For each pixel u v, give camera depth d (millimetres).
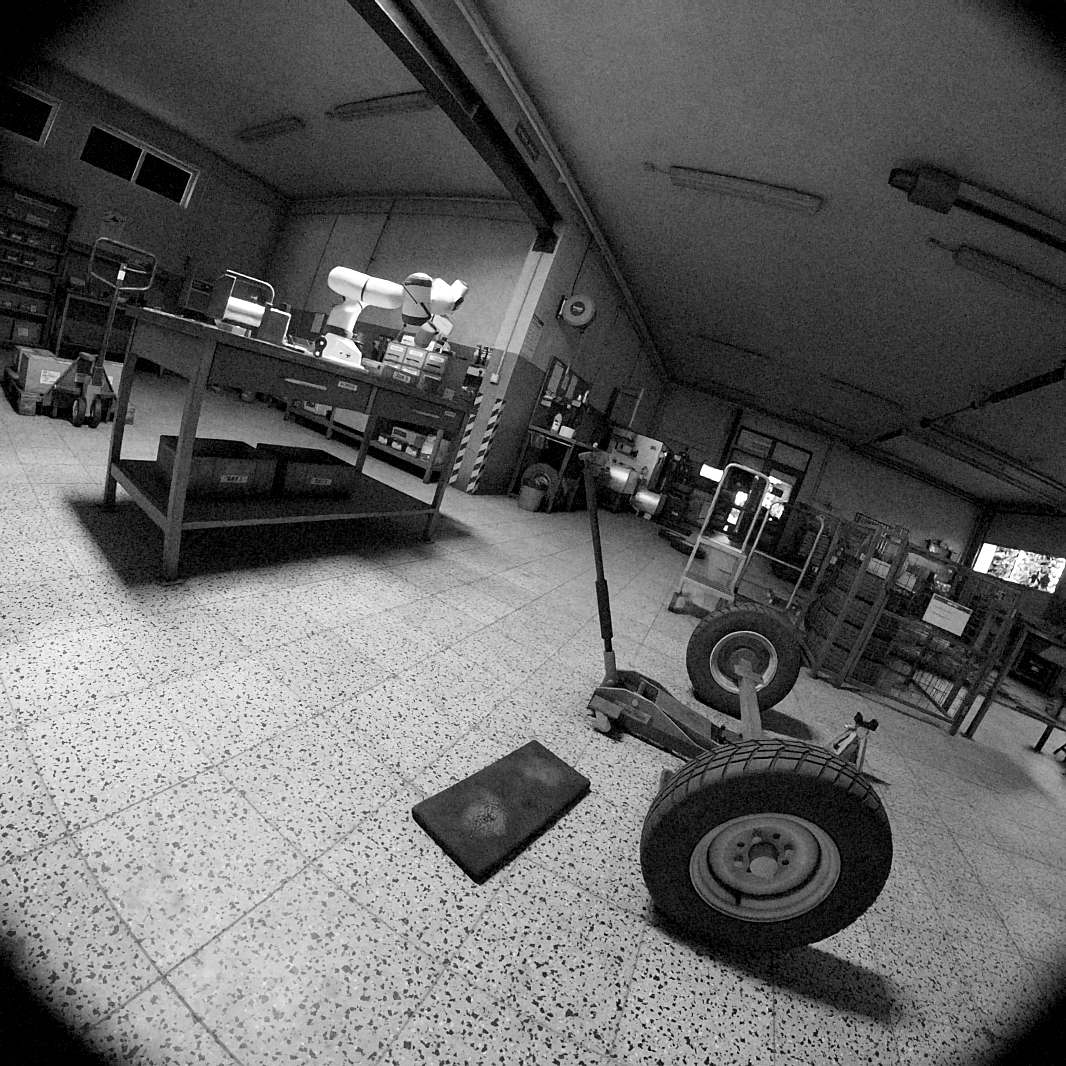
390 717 1095
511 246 4540
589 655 1895
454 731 1138
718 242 4012
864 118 1809
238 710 884
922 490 9158
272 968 427
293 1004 393
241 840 600
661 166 3126
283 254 5948
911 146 1817
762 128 2274
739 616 1692
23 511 1100
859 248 3053
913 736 2008
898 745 1848
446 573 2245
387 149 3948
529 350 4397
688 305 6026
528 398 4801
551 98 2662
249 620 1227
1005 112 1261
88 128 3047
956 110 1425
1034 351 2891
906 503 9325
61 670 696
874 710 2250
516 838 821
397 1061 370
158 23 1985
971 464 5999
